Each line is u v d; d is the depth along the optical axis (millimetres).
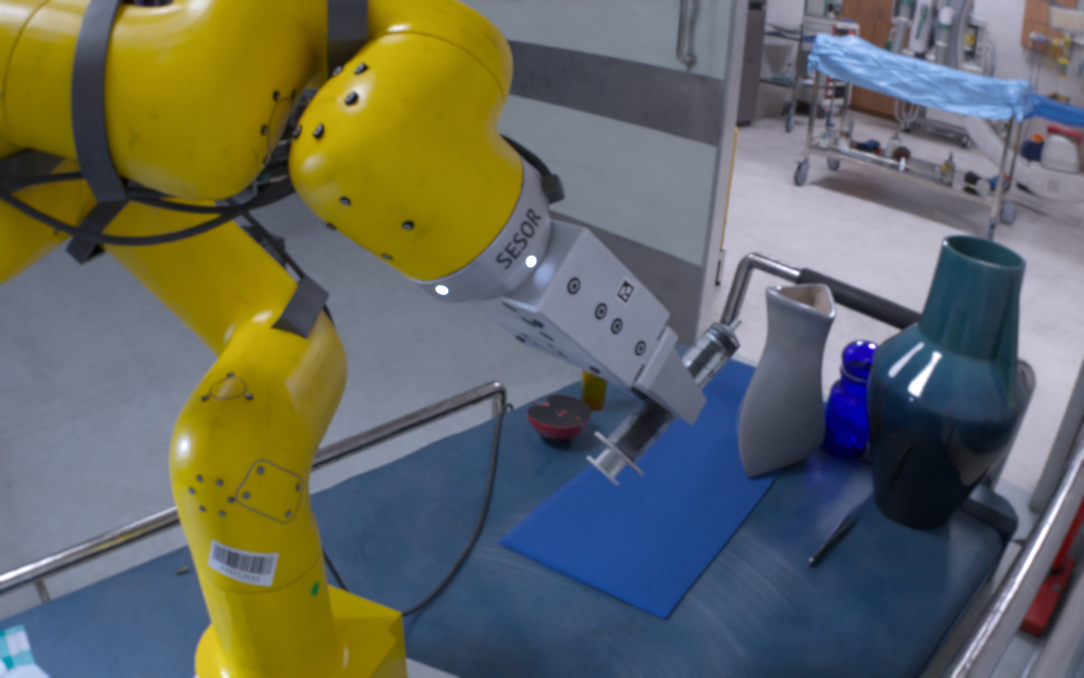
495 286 367
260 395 410
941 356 714
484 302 425
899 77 4420
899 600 704
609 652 644
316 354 471
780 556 761
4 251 343
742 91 6481
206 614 636
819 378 829
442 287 367
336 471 2127
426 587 700
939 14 5071
